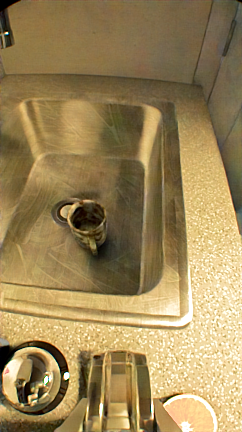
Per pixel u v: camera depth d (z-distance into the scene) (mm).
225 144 807
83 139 613
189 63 561
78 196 574
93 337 255
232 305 282
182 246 320
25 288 278
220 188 390
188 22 470
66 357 241
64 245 498
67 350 245
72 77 585
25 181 583
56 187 586
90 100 518
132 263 484
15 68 595
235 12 424
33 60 575
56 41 529
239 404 219
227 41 490
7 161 492
